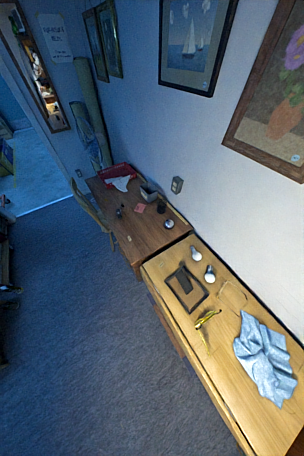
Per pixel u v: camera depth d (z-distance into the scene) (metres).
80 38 1.145
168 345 1.173
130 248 0.910
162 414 0.952
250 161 0.495
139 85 0.820
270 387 0.515
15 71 1.097
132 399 0.999
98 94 1.423
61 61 1.184
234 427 0.494
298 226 0.455
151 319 1.286
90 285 1.480
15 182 2.616
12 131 4.069
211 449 0.855
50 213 2.111
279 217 0.494
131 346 1.177
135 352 1.153
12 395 1.022
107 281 1.499
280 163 0.409
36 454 0.862
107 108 1.388
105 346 1.182
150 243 0.927
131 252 0.893
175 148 0.805
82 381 1.061
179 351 1.064
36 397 1.015
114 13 0.701
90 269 1.583
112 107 1.279
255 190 0.525
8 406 0.989
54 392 1.029
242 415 0.496
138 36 0.658
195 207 0.893
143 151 1.153
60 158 1.751
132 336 1.217
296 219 0.451
